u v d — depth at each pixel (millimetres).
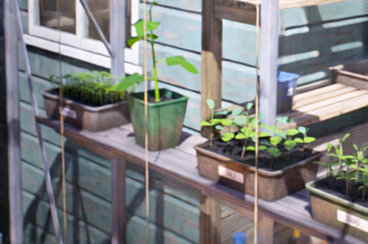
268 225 1772
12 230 2544
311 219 1420
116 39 2072
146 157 1566
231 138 1570
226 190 1540
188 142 1823
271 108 1733
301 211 1454
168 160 1696
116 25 2067
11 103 2474
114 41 2076
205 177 1598
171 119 1756
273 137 1589
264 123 1733
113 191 2144
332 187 1425
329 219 1388
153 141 1735
